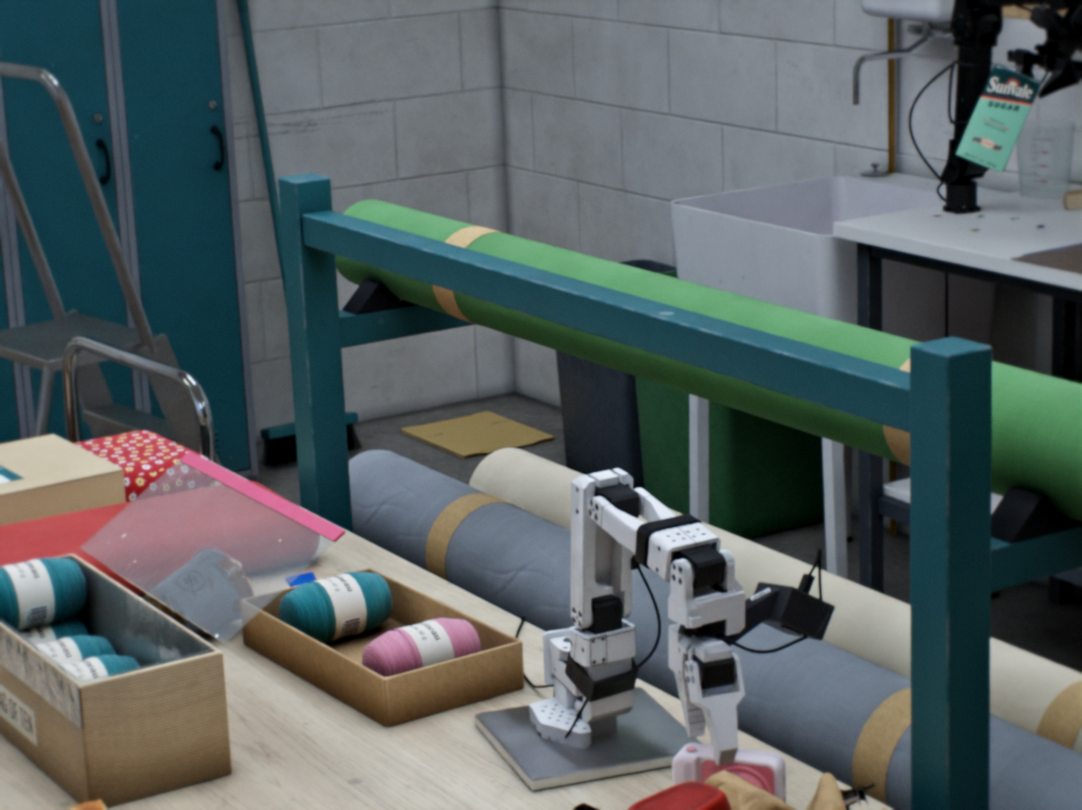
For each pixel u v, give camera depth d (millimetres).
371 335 3089
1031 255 4333
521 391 7124
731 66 5975
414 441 6680
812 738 2425
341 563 2805
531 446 6582
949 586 2046
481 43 6864
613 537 2187
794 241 4883
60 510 2925
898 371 2110
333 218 2954
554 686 2299
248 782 2204
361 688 2344
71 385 4097
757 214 5385
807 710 2439
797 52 5744
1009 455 2119
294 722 2339
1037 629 5059
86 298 5892
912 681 2107
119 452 3069
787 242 4903
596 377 6103
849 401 2124
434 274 2730
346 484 3106
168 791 2192
